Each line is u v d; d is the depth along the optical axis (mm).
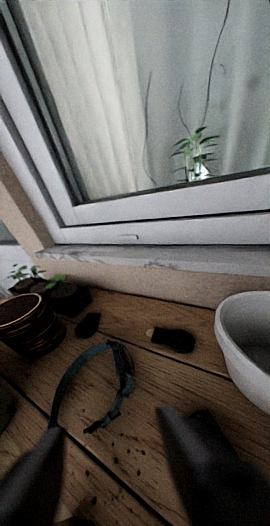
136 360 207
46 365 220
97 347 220
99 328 270
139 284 332
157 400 164
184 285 278
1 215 402
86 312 316
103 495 116
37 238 395
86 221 354
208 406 153
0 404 155
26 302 230
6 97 257
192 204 236
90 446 140
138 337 241
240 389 155
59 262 423
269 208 200
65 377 189
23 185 346
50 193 348
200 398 160
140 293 351
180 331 229
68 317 310
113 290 393
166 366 194
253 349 191
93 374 199
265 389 99
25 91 245
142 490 115
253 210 209
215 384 169
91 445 140
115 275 350
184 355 204
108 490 117
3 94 256
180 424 51
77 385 189
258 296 168
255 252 202
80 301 311
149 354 212
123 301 331
